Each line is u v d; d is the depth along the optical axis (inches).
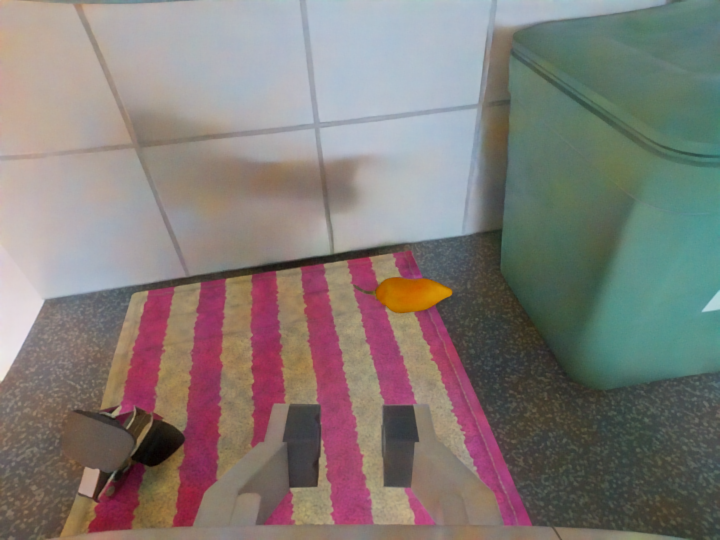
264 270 16.91
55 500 11.15
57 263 15.36
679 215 8.17
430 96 14.15
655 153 7.76
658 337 10.94
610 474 11.04
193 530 3.87
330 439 11.69
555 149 10.82
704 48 9.96
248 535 3.81
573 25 11.38
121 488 11.03
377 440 11.62
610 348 11.13
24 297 16.33
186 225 15.36
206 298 15.69
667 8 11.79
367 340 14.01
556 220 11.48
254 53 12.46
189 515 10.50
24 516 10.99
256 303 15.41
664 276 9.26
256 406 12.48
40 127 12.66
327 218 16.24
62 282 15.85
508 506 10.40
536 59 10.69
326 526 3.92
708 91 8.01
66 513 10.92
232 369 13.44
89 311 15.69
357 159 15.01
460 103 14.49
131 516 10.57
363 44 12.84
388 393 12.61
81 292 16.26
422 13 12.64
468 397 12.44
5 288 15.97
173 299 15.72
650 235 8.67
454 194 16.65
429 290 13.75
